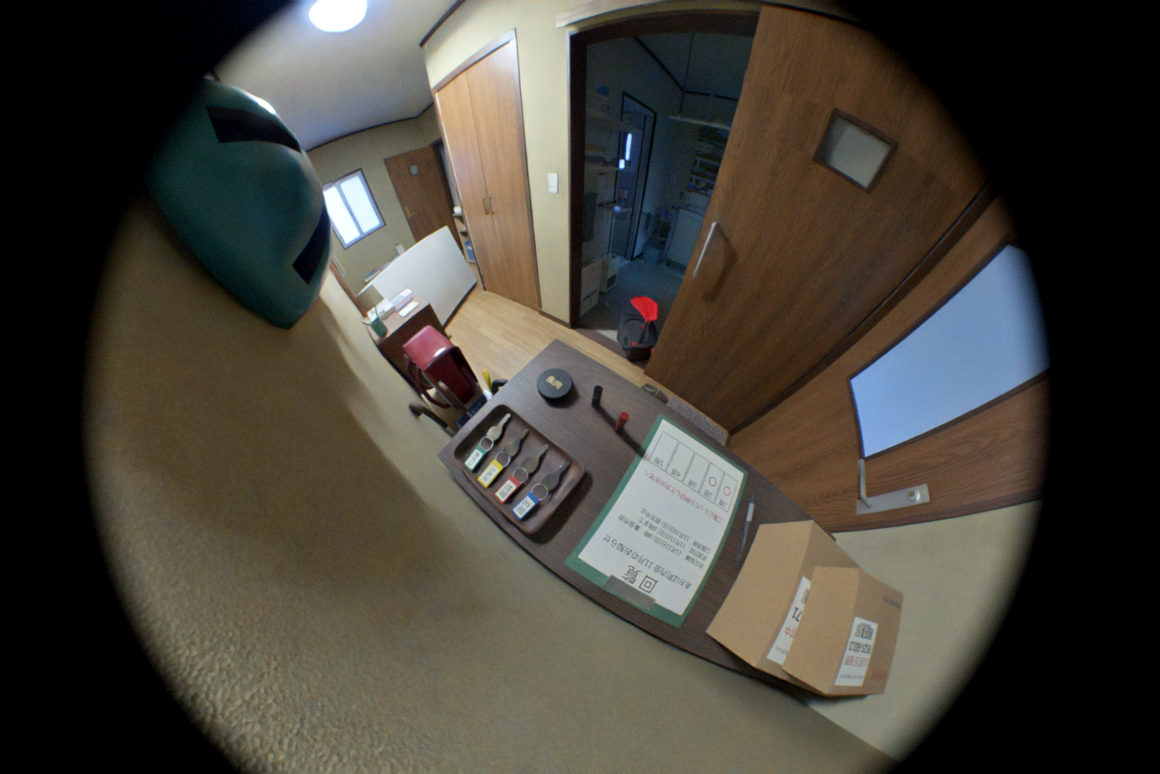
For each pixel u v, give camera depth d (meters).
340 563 0.050
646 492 0.315
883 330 0.238
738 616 0.167
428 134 1.181
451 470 0.338
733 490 0.303
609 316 1.882
